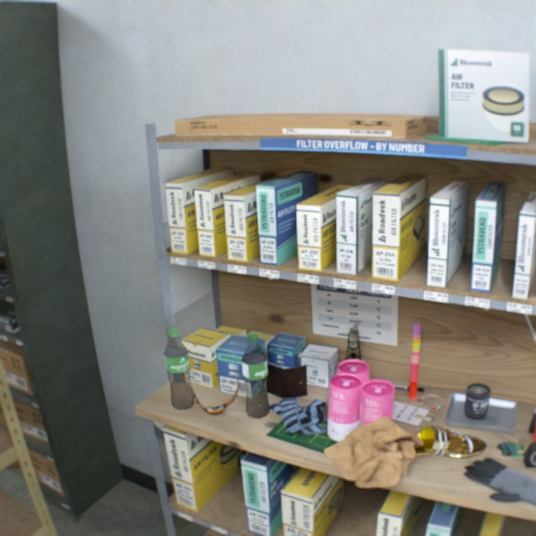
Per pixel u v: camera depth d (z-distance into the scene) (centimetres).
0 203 182.8
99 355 239.1
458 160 142.4
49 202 204.8
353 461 133.5
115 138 195.2
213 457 178.3
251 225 148.9
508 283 127.2
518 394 155.0
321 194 147.0
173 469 171.6
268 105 163.5
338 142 126.3
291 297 181.2
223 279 191.7
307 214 136.7
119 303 221.6
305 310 180.3
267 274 147.2
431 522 132.1
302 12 148.6
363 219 136.8
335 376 144.2
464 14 128.8
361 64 146.4
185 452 165.5
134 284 213.9
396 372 172.1
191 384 174.9
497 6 124.0
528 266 115.3
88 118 198.4
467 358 159.4
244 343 167.4
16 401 233.5
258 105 165.0
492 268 122.3
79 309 226.9
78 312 226.6
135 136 190.6
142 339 221.9
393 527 138.8
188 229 157.0
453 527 138.4
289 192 145.6
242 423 153.8
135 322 220.6
